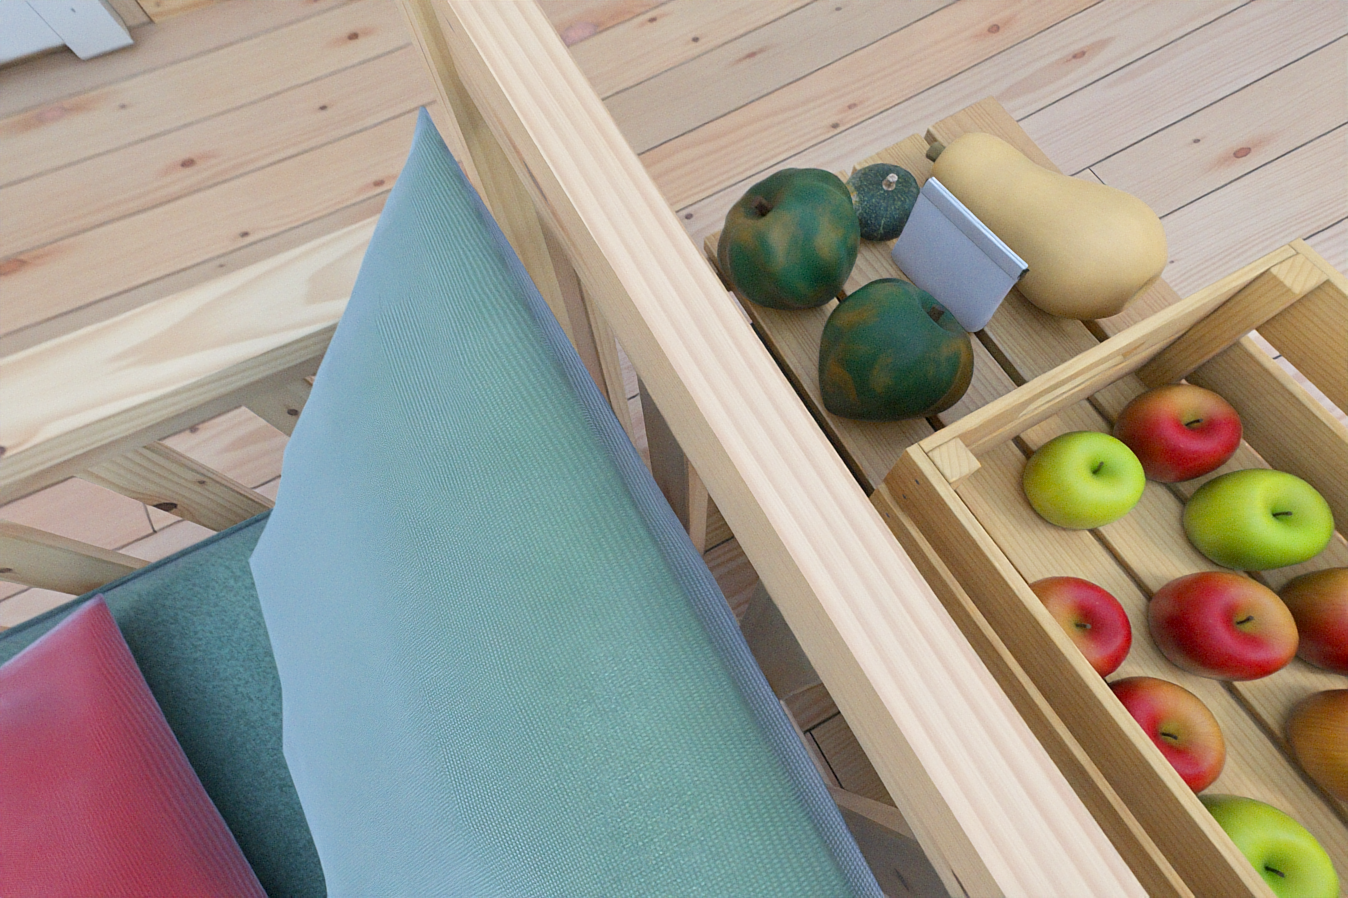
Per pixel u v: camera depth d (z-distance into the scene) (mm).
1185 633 567
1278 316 582
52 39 1388
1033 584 588
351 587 404
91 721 568
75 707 573
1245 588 562
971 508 652
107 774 550
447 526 360
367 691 393
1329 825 571
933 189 650
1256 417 640
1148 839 503
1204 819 432
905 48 1437
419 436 376
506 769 328
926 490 510
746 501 294
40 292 1296
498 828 327
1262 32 1416
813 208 635
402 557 371
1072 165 1339
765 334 735
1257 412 637
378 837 387
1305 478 632
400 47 1465
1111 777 490
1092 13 1447
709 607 340
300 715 467
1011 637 511
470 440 361
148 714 588
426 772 353
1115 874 236
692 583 341
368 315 409
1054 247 655
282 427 687
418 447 375
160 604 669
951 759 246
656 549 337
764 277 656
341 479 409
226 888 540
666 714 313
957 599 557
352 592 403
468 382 367
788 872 292
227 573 676
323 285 560
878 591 265
